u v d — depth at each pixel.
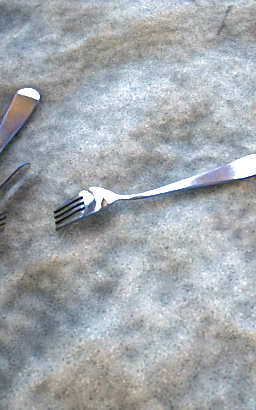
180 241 0.490
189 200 0.514
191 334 0.439
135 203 0.518
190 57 0.617
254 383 0.416
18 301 0.472
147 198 0.521
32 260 0.494
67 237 0.504
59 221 0.511
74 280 0.478
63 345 0.446
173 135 0.560
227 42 0.628
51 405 0.421
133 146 0.558
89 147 0.561
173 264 0.478
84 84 0.613
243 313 0.446
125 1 0.689
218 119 0.566
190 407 0.409
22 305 0.470
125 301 0.463
